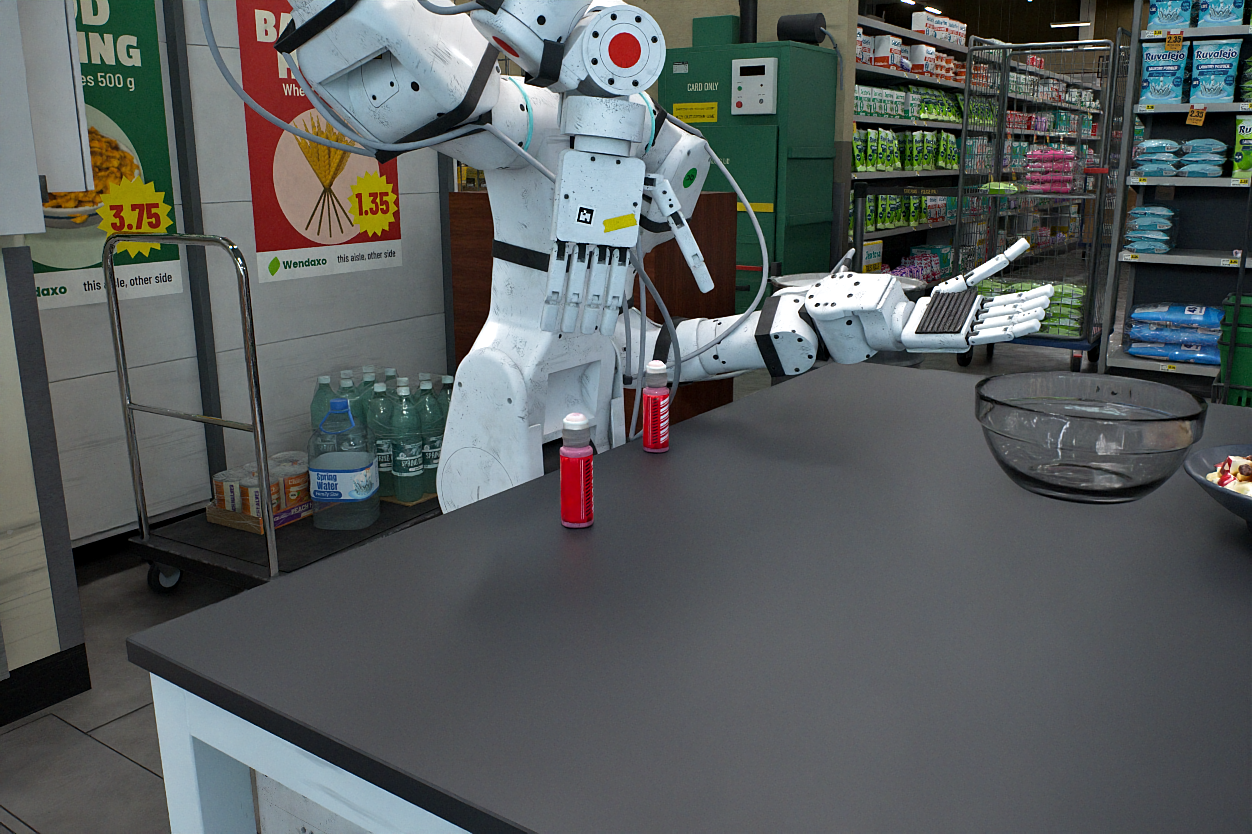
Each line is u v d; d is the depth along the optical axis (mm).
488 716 660
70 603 2139
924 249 8184
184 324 2866
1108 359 5016
